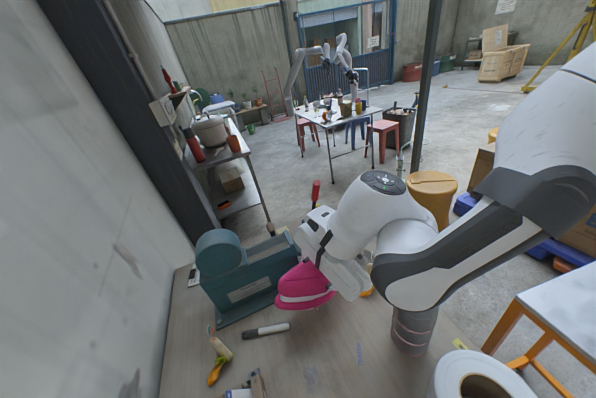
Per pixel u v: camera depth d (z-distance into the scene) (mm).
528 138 218
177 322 687
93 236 534
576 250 1287
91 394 393
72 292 428
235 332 628
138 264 670
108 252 564
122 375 470
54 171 491
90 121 698
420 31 6427
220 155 1783
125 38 800
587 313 489
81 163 586
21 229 379
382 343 540
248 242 929
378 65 6359
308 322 614
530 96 236
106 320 482
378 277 308
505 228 219
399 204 333
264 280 671
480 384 401
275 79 5264
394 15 5798
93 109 740
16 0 572
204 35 4701
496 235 223
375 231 367
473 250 237
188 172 1078
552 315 498
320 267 503
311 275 514
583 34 3143
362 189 336
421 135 1745
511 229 216
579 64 202
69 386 363
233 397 461
